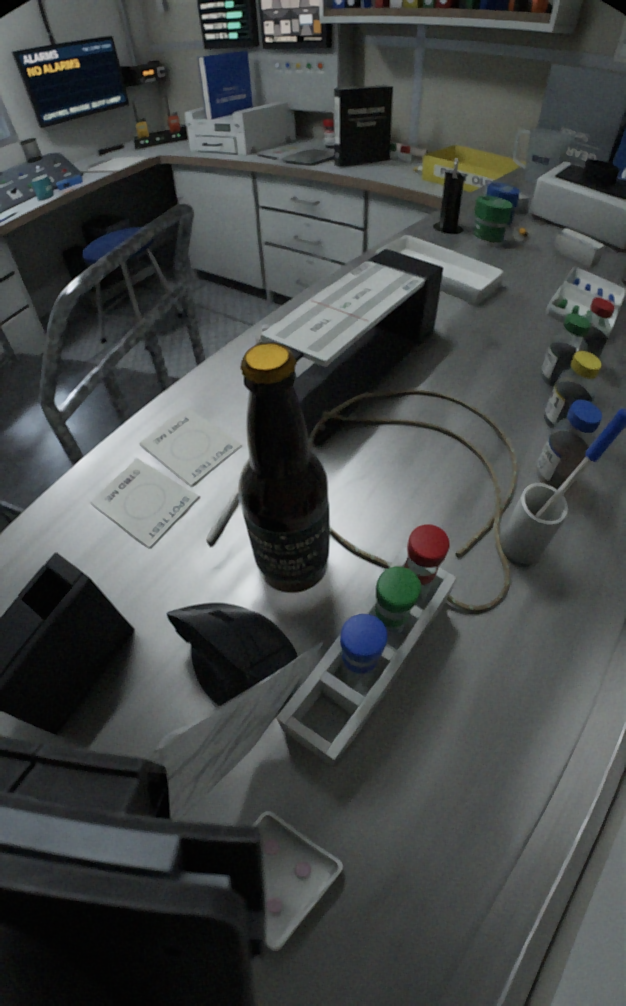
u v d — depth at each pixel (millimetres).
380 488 493
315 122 1899
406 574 308
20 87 1673
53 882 55
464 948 255
